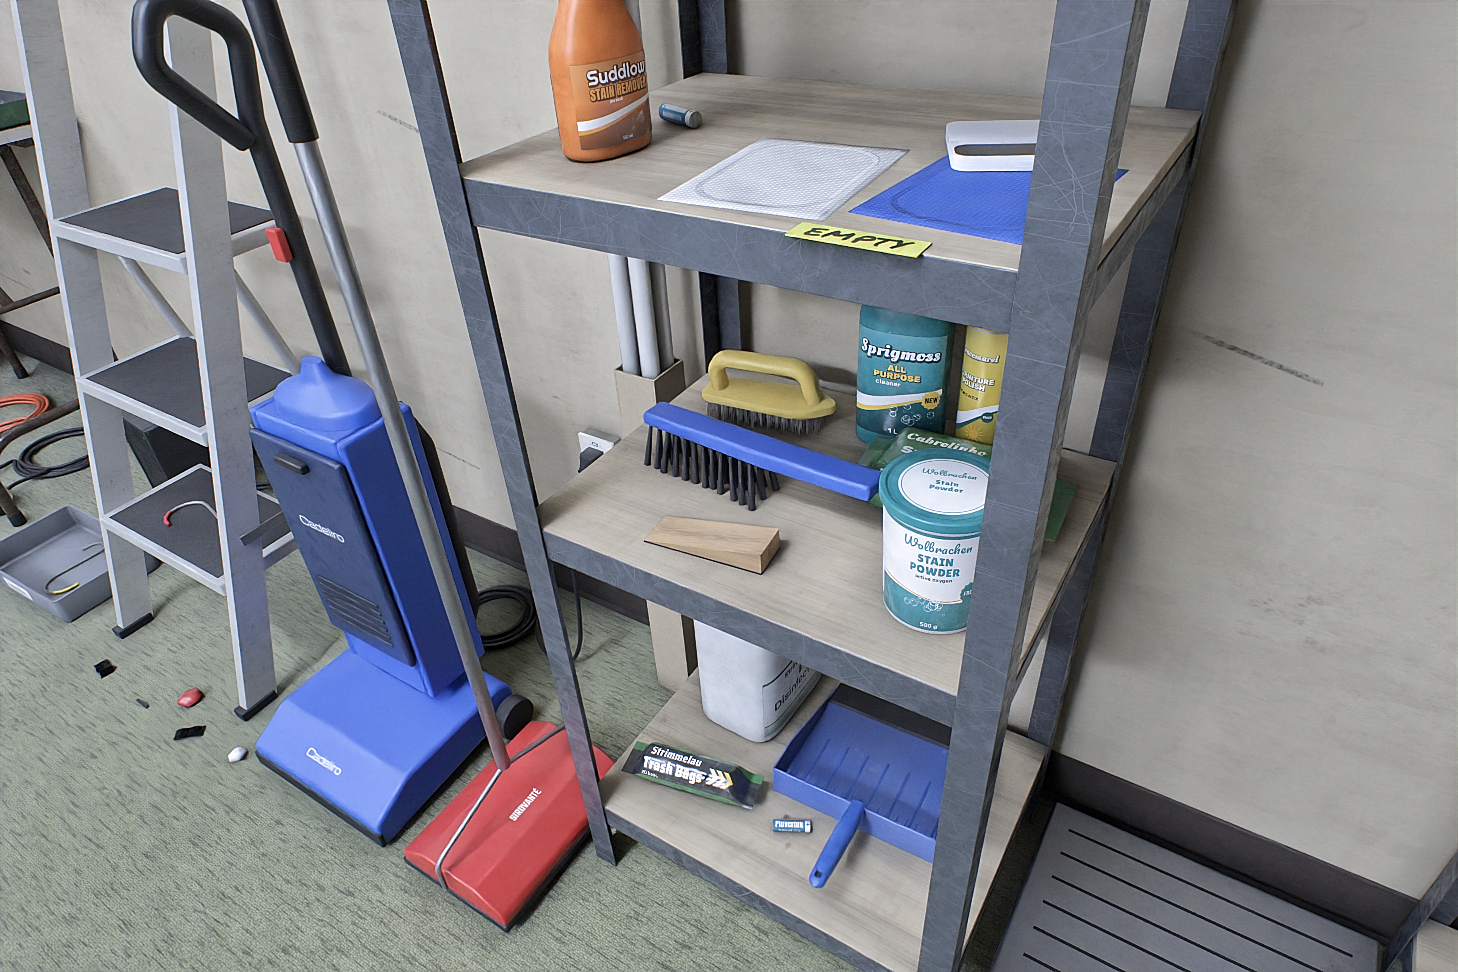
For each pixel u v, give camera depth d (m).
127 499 1.665
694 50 0.972
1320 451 0.877
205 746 1.506
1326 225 0.776
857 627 0.788
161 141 1.729
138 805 1.417
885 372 0.950
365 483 1.168
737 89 0.914
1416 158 0.720
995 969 1.102
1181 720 1.138
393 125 1.350
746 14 0.959
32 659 1.698
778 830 1.158
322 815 1.384
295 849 1.339
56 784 1.459
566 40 0.676
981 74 0.863
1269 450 0.902
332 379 1.164
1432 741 0.971
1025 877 1.199
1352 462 0.866
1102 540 1.021
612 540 0.905
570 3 0.670
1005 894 1.224
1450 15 0.665
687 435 0.949
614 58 0.694
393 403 0.908
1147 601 1.073
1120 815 1.280
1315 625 0.974
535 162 0.738
